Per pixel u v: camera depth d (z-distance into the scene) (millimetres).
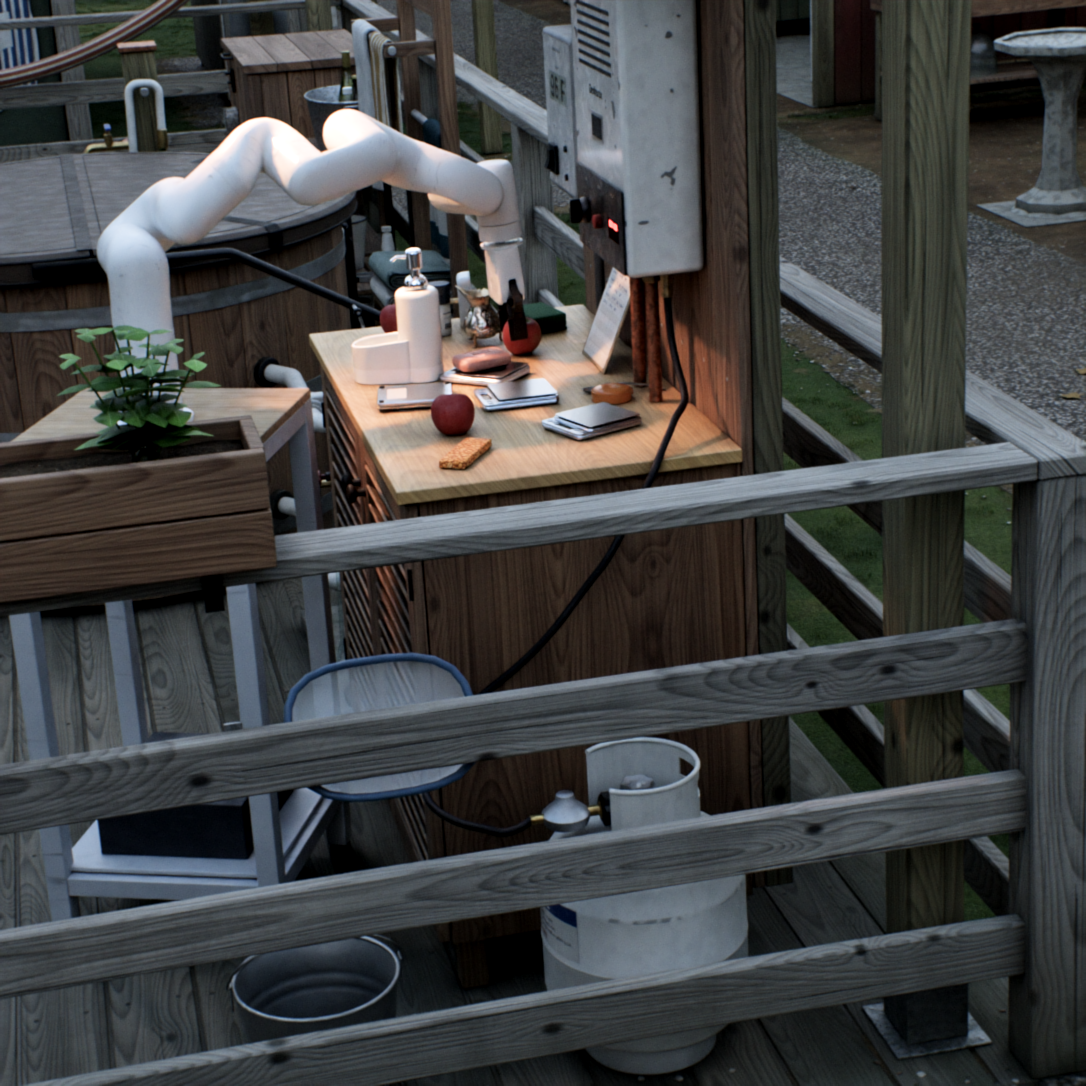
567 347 4035
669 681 3003
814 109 11641
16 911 3971
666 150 3398
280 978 3373
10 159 8936
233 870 3736
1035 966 3245
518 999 3126
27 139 10268
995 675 3112
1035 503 3022
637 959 3242
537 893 3059
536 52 14387
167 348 2706
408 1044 3087
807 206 9344
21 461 2796
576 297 8080
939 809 3160
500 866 3033
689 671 3009
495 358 3838
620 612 3463
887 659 3067
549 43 3998
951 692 3227
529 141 6024
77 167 6006
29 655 3639
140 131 6367
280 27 9214
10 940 2906
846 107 11644
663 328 3780
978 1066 3347
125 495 2682
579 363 3927
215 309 5179
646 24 3331
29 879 4075
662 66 3357
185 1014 3606
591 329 3970
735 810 3619
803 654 3043
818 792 4217
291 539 2856
